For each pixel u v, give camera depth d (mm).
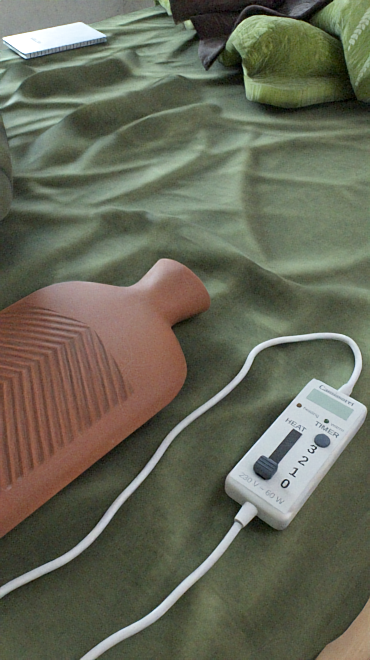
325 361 554
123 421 456
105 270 656
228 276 637
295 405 479
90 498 447
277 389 525
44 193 784
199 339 581
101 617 389
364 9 908
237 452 479
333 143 887
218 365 552
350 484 459
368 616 612
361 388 519
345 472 462
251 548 417
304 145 882
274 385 530
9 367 483
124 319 525
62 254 681
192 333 586
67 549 424
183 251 672
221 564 409
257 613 391
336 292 607
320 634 404
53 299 548
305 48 958
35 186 797
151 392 473
